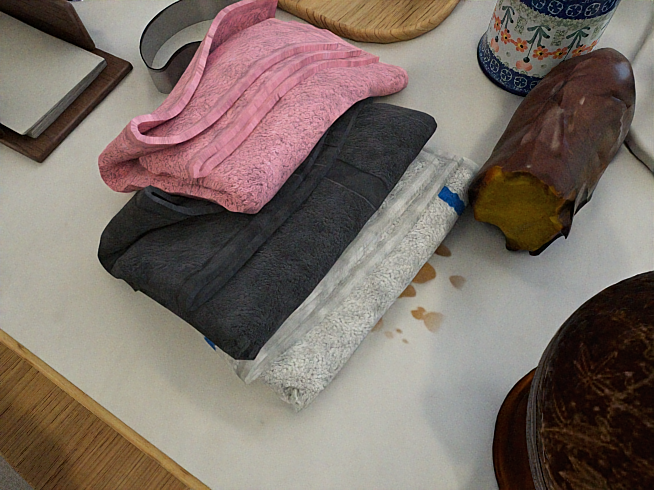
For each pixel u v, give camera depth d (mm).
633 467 141
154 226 276
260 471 264
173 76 378
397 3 407
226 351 246
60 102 366
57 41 392
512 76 366
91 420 556
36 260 324
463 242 321
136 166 332
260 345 251
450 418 273
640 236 320
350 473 263
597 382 158
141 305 308
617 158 347
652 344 152
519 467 250
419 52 398
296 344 276
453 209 307
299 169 292
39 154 354
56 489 526
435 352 290
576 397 162
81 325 303
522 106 322
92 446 544
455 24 411
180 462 267
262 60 308
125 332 300
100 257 304
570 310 299
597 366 161
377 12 403
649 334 155
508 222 297
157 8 430
